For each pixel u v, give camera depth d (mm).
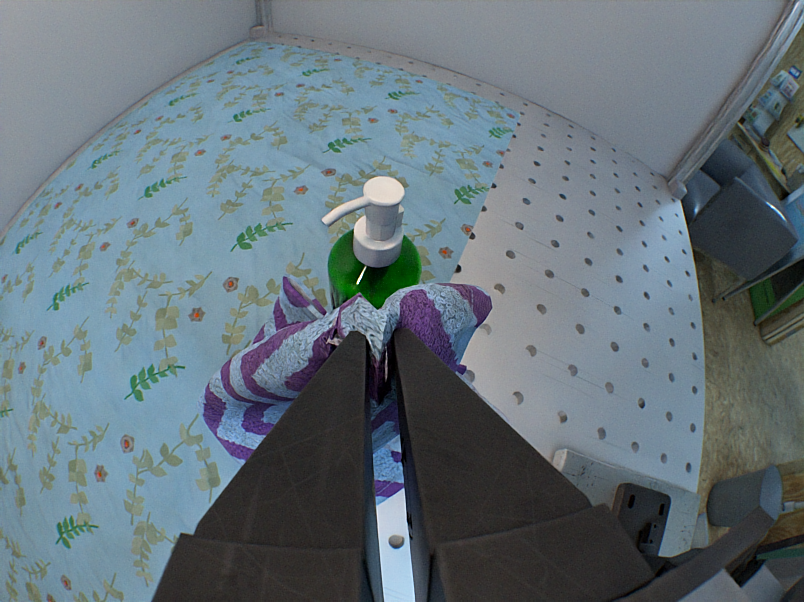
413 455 52
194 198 342
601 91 491
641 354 325
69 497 164
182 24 427
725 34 265
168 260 298
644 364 327
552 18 422
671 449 271
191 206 336
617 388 301
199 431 228
